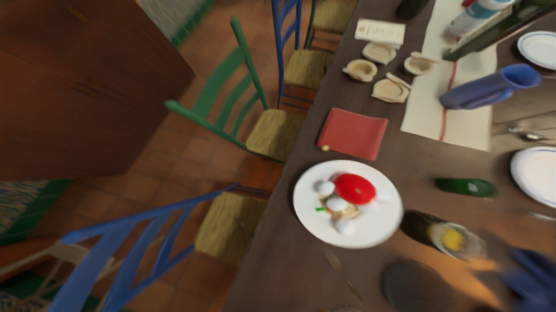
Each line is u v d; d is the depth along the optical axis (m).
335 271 0.357
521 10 0.356
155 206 1.096
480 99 0.395
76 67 0.682
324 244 0.373
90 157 0.879
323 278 0.353
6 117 0.572
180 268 0.989
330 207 0.345
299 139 0.449
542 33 0.530
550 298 0.335
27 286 0.908
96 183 1.146
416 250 0.367
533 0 0.337
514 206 0.392
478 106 0.384
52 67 0.621
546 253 0.363
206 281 0.968
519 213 0.388
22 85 0.575
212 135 1.244
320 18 0.991
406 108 0.473
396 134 0.450
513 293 0.342
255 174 1.153
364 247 0.370
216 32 1.559
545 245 0.368
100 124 0.856
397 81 0.481
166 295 0.949
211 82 0.372
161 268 0.477
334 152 0.437
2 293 0.846
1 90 0.540
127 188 1.133
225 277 0.973
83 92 0.723
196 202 0.504
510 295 0.341
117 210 1.091
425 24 0.571
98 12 0.673
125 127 0.990
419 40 0.550
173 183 1.140
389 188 0.367
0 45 0.505
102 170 0.971
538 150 0.415
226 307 0.340
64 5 0.585
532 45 0.532
